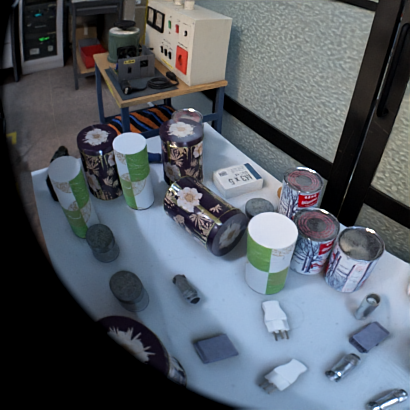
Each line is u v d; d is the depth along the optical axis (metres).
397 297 0.476
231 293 0.412
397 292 0.489
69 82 2.037
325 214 0.526
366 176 0.885
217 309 0.370
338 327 0.394
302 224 0.489
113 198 0.498
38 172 0.430
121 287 0.294
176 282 0.375
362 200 0.909
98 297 0.278
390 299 0.470
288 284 0.466
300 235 0.462
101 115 1.066
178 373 0.197
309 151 1.002
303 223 0.492
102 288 0.299
